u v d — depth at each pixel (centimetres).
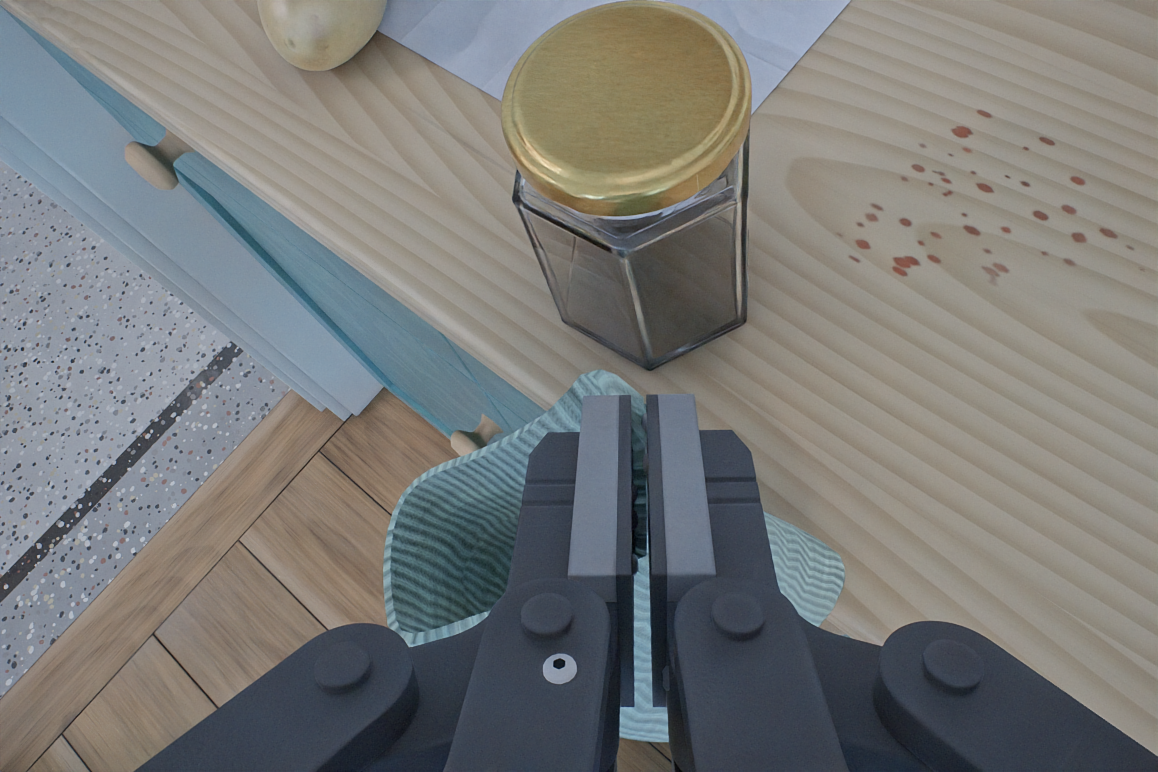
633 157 20.2
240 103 37.1
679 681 7.5
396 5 37.8
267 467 129.7
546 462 10.8
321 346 114.2
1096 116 29.9
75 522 131.5
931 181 29.9
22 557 130.6
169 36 39.6
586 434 10.6
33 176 77.0
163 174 49.7
